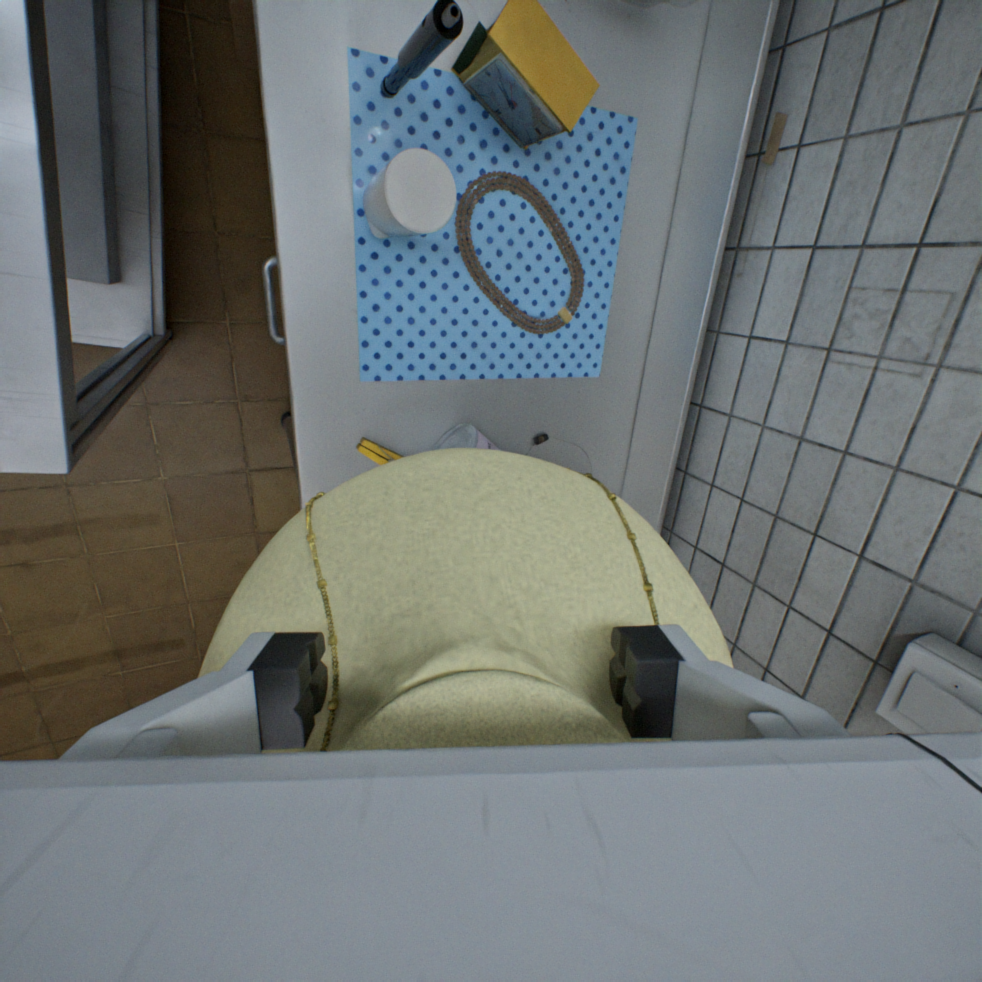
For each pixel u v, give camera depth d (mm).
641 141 605
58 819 52
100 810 53
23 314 425
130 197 962
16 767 60
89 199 866
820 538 559
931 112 431
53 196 430
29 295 422
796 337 559
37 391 449
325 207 496
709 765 60
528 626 114
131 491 1289
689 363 660
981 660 434
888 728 515
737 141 564
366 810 53
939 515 456
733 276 623
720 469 672
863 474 511
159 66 937
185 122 1065
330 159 483
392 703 92
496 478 146
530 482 147
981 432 423
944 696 426
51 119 421
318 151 477
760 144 573
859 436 511
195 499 1360
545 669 103
